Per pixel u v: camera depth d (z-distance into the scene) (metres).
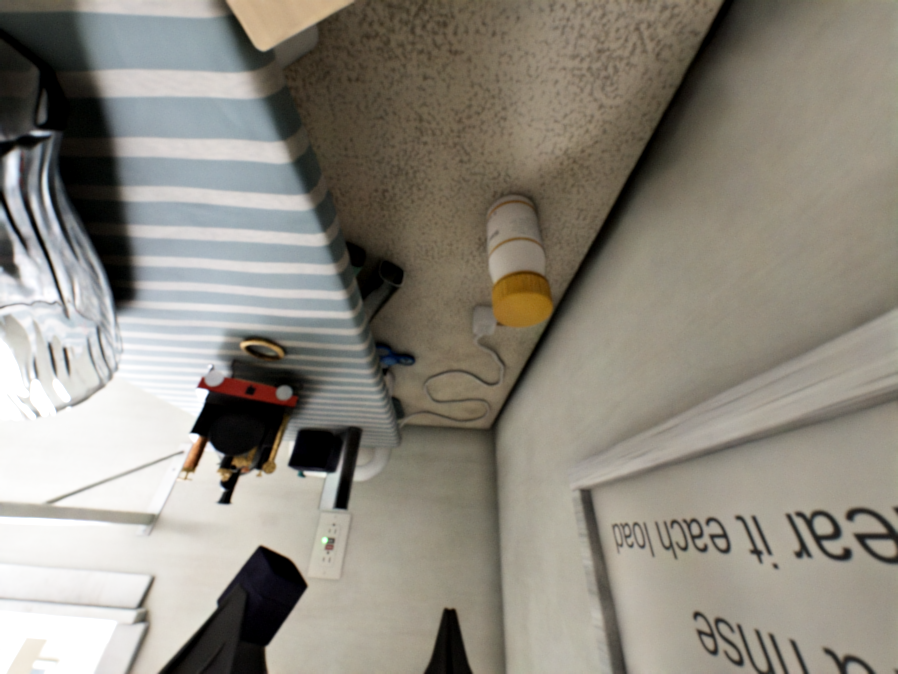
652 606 0.193
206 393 0.262
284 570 0.300
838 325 0.117
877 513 0.098
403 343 0.462
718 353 0.167
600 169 0.232
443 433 0.799
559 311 0.399
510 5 0.164
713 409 0.146
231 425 0.277
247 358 0.278
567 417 0.357
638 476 0.213
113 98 0.110
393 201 0.265
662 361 0.209
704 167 0.183
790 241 0.135
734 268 0.161
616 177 0.236
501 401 0.630
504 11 0.166
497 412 0.686
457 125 0.213
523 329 0.412
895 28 0.106
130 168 0.132
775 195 0.143
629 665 0.211
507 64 0.184
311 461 0.445
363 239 0.301
